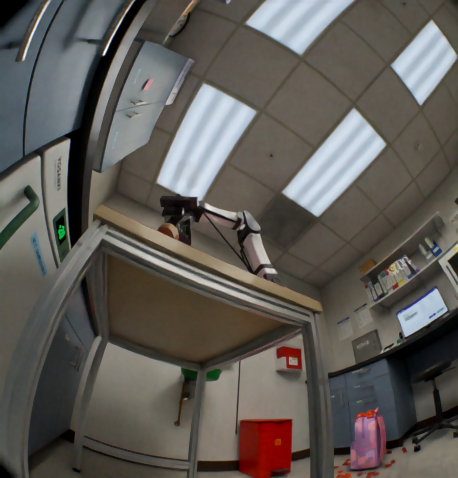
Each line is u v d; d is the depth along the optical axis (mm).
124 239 347
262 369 1700
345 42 935
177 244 401
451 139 1263
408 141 1461
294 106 1440
